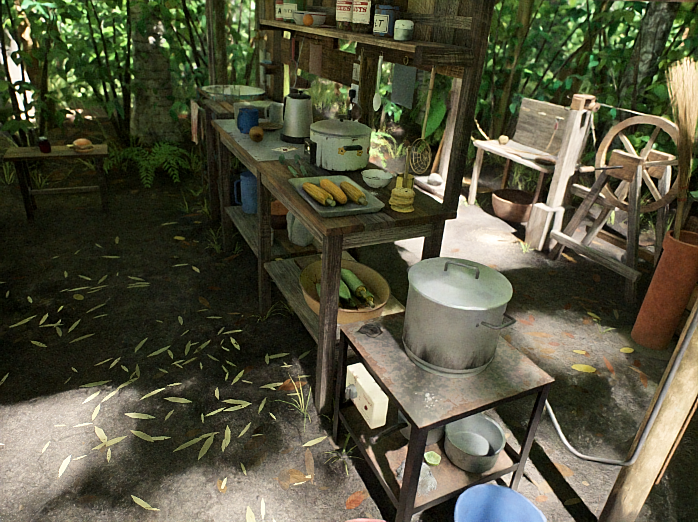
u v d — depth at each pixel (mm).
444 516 1562
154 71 4487
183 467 1656
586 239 3367
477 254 3331
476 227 3764
